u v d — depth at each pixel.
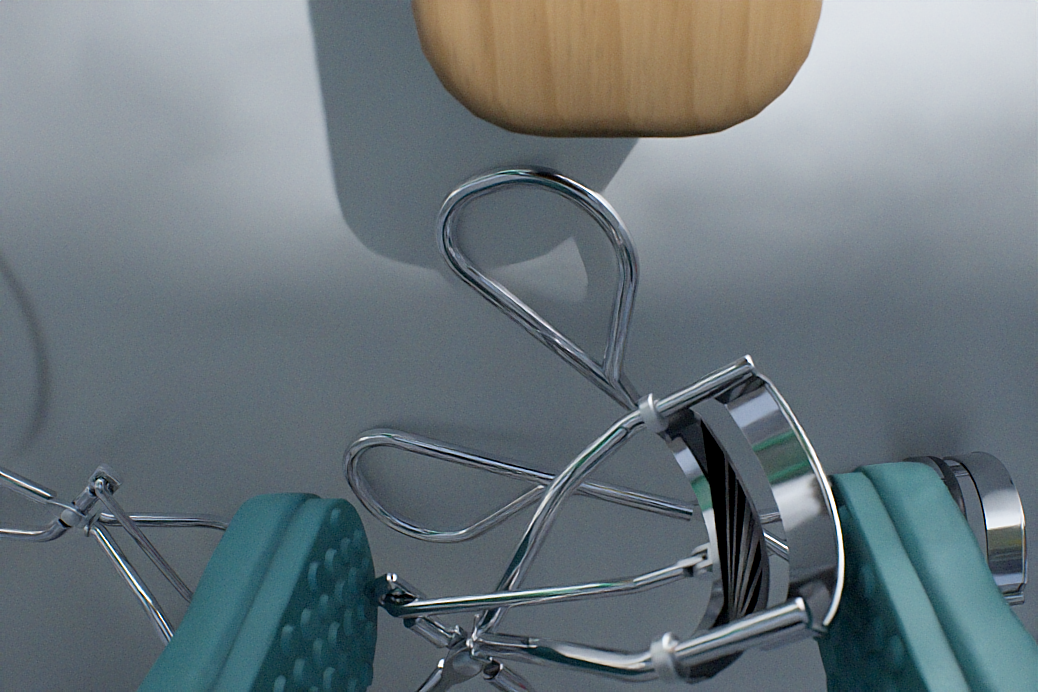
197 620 0.069
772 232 0.115
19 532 0.141
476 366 0.130
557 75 0.068
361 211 0.114
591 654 0.070
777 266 0.118
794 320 0.124
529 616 0.168
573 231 0.116
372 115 0.106
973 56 0.099
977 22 0.096
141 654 0.182
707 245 0.116
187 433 0.140
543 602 0.085
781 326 0.124
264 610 0.070
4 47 0.100
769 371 0.129
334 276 0.120
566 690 0.185
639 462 0.142
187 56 0.101
